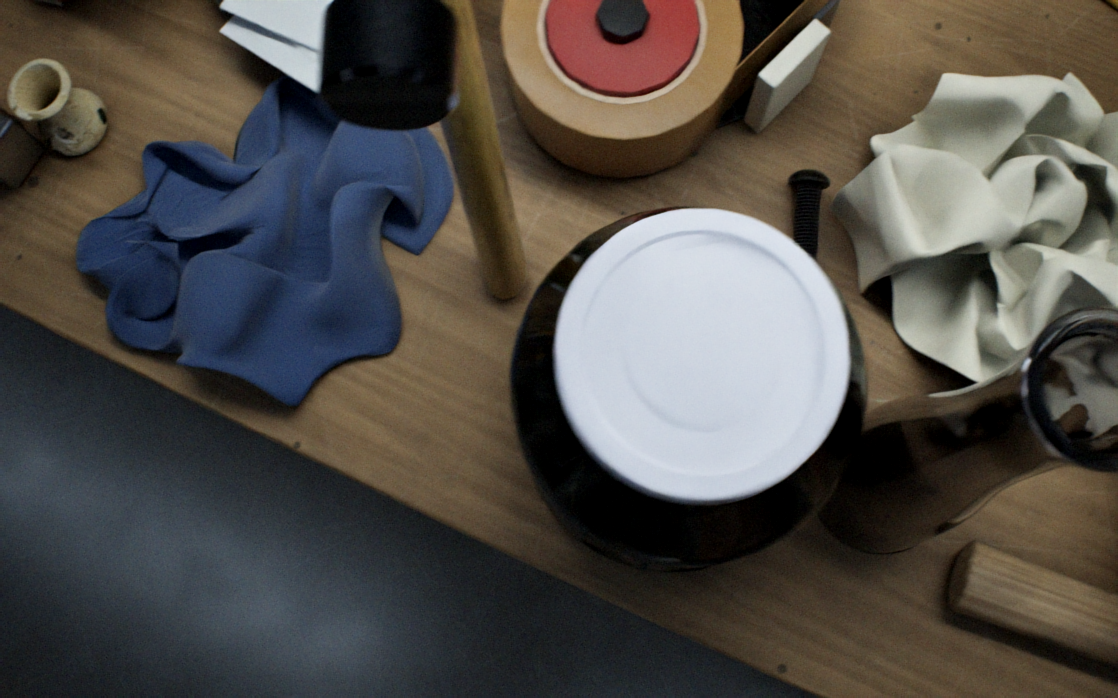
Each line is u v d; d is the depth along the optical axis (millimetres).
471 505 515
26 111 512
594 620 1279
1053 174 481
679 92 502
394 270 540
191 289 502
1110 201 519
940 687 495
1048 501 513
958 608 485
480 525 513
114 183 552
